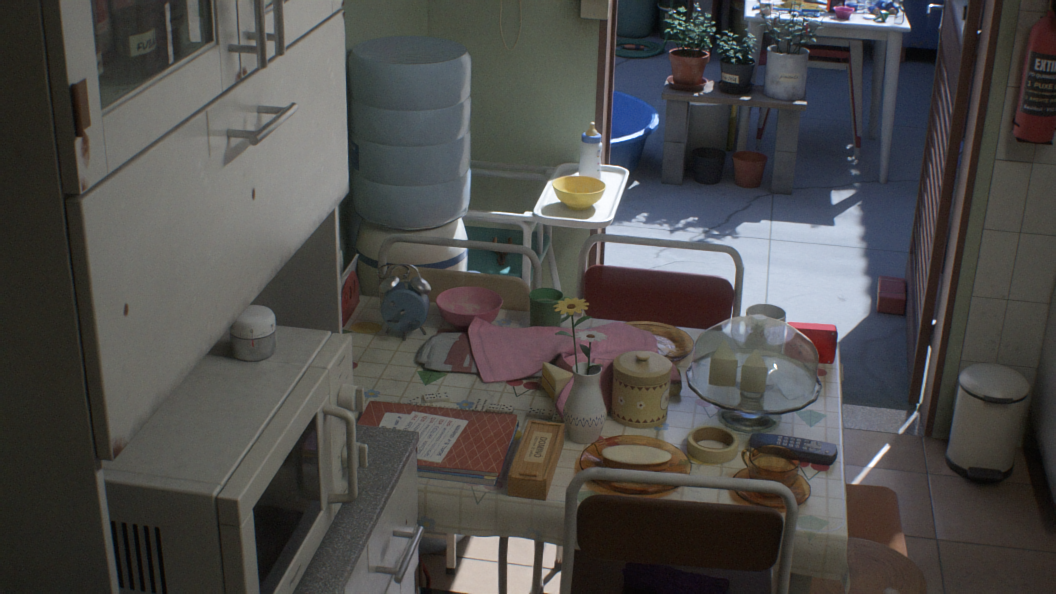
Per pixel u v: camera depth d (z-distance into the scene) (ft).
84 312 4.185
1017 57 11.473
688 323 9.811
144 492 5.160
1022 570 11.146
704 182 19.402
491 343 8.864
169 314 4.737
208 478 5.205
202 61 4.796
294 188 5.907
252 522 5.264
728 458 7.776
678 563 7.223
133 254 4.408
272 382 5.916
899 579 8.517
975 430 12.225
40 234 4.089
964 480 12.400
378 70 9.470
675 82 18.944
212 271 5.086
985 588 10.913
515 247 9.548
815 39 18.366
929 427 13.066
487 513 7.470
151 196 4.498
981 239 12.191
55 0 3.773
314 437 6.027
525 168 12.335
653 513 7.062
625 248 17.188
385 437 7.165
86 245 4.088
